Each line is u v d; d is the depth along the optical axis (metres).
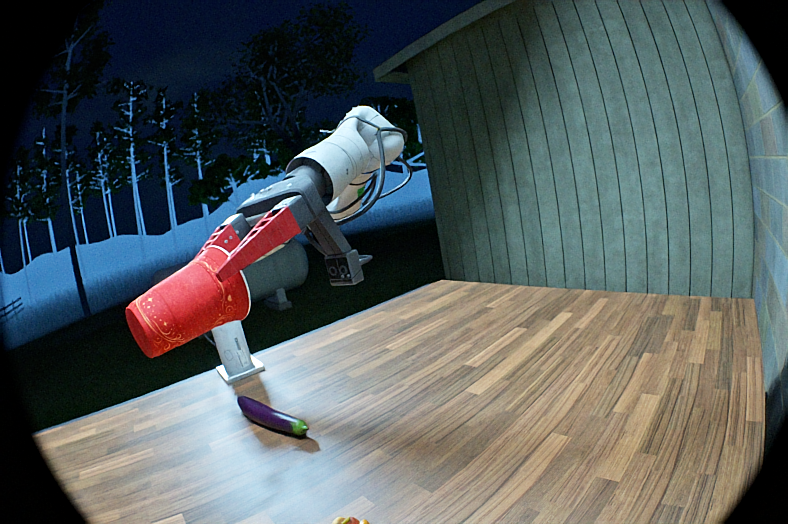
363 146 0.494
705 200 2.066
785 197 0.816
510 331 0.968
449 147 3.803
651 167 2.354
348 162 0.464
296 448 0.604
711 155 1.928
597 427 0.502
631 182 2.522
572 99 2.682
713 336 0.619
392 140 0.543
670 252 2.399
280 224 0.332
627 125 2.401
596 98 2.521
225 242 0.382
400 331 1.126
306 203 0.364
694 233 2.202
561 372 0.703
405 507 0.432
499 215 3.586
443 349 0.944
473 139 3.556
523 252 3.491
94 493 0.396
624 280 2.773
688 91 1.904
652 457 0.386
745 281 1.902
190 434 0.656
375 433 0.629
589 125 2.650
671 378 0.548
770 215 1.153
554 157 2.984
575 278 3.136
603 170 2.680
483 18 2.997
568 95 2.696
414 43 3.400
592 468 0.417
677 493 0.299
